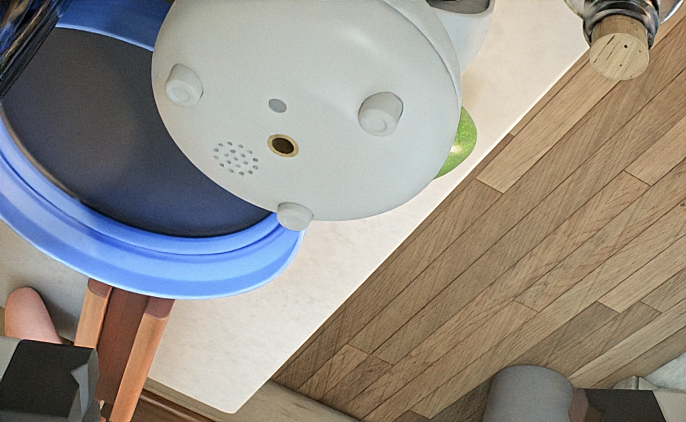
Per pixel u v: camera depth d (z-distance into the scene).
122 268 0.522
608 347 1.906
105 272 0.518
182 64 0.259
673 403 0.122
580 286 1.783
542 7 0.364
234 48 0.248
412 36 0.249
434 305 1.929
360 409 2.314
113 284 0.515
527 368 2.006
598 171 1.556
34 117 0.475
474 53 0.301
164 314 0.523
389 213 0.474
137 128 0.460
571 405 0.128
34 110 0.471
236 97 0.259
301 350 2.171
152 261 0.522
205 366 0.631
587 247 1.699
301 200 0.285
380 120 0.248
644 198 1.577
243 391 0.644
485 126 0.417
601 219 1.637
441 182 0.449
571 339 1.913
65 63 0.440
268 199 0.289
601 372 1.976
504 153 1.576
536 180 1.605
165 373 0.652
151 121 0.454
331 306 0.545
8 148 0.489
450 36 0.283
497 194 1.651
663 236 1.633
